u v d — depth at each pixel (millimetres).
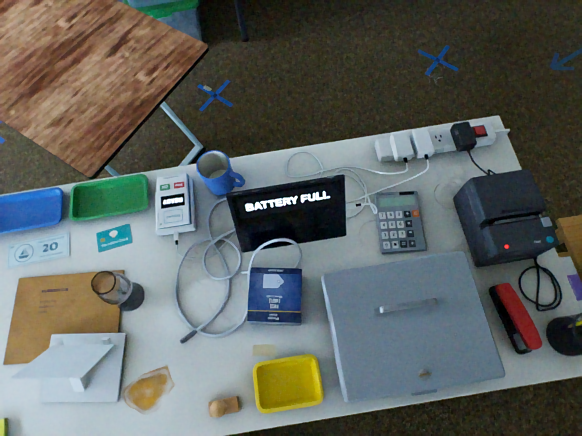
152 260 948
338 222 884
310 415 810
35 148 2171
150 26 1469
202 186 1014
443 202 965
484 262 855
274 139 2117
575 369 817
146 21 1479
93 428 821
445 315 777
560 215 1884
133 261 949
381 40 2328
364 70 2254
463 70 2220
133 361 866
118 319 896
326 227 890
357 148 1032
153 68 1395
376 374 744
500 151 1008
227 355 861
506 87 2164
